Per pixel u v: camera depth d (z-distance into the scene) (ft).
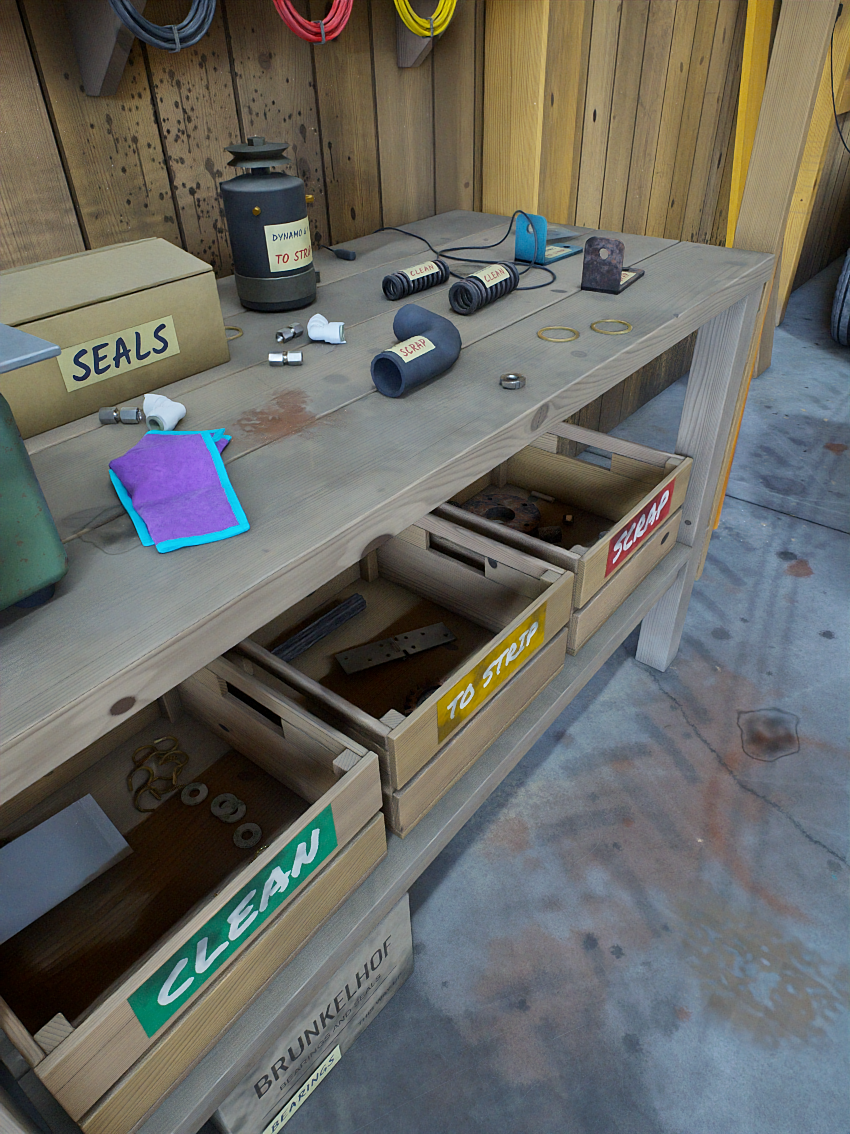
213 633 1.662
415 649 3.923
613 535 3.762
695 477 4.501
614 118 6.235
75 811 3.194
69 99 2.998
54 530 1.601
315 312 3.280
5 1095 1.893
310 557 1.830
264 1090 2.950
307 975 2.666
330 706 2.925
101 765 3.390
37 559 1.582
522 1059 3.429
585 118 5.901
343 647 3.991
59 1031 1.965
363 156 4.288
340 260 3.972
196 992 2.285
